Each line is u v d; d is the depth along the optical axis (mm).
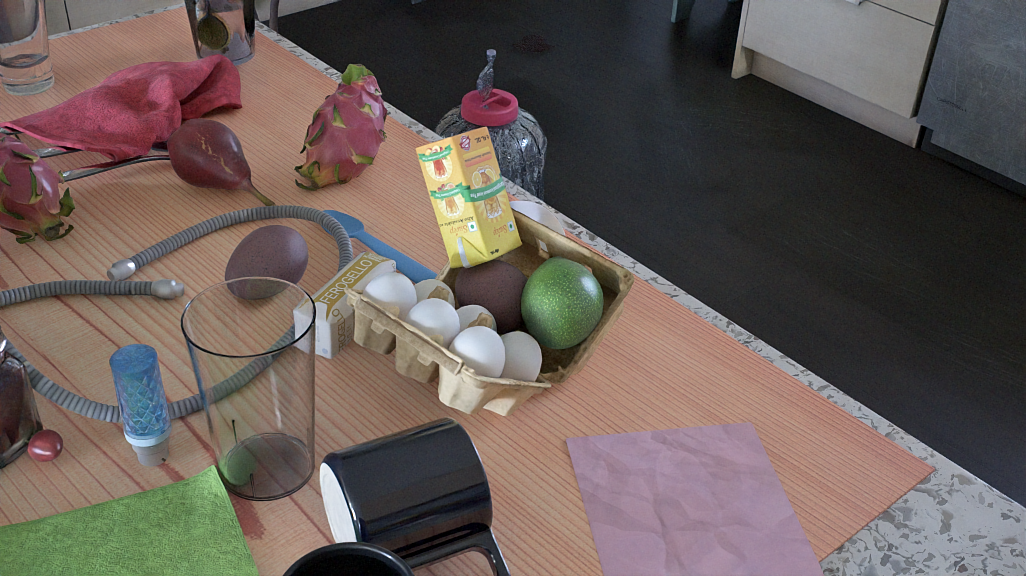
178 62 1301
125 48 1394
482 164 923
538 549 774
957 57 2890
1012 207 2928
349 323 922
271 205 1104
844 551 785
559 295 860
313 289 1005
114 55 1377
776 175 3019
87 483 808
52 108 1183
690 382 921
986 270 2689
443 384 819
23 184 1021
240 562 753
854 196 2945
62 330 947
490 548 740
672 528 792
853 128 3252
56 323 954
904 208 2905
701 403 900
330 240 1069
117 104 1175
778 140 3177
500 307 906
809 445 866
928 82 2979
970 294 2608
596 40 3686
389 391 899
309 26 3699
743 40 3410
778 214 2860
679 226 2799
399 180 1162
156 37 1423
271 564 755
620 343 958
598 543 779
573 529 789
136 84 1224
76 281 982
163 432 805
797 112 3321
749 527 795
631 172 3005
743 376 929
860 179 3017
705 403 900
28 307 970
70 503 792
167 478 815
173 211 1100
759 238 2768
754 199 2915
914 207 2911
